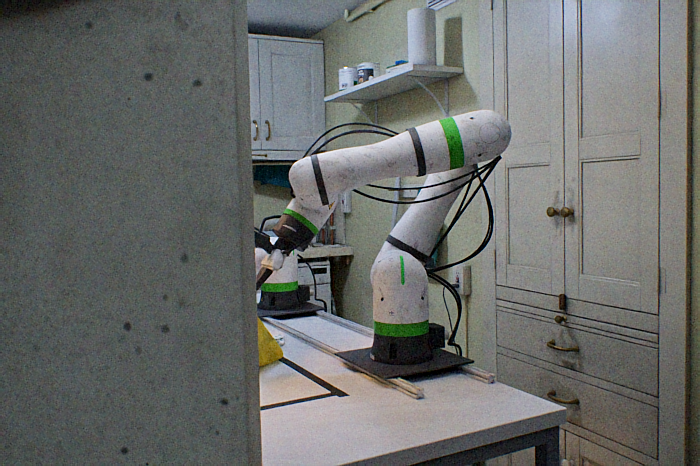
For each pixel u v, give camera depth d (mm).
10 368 429
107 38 408
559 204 1995
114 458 425
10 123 419
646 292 1714
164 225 412
